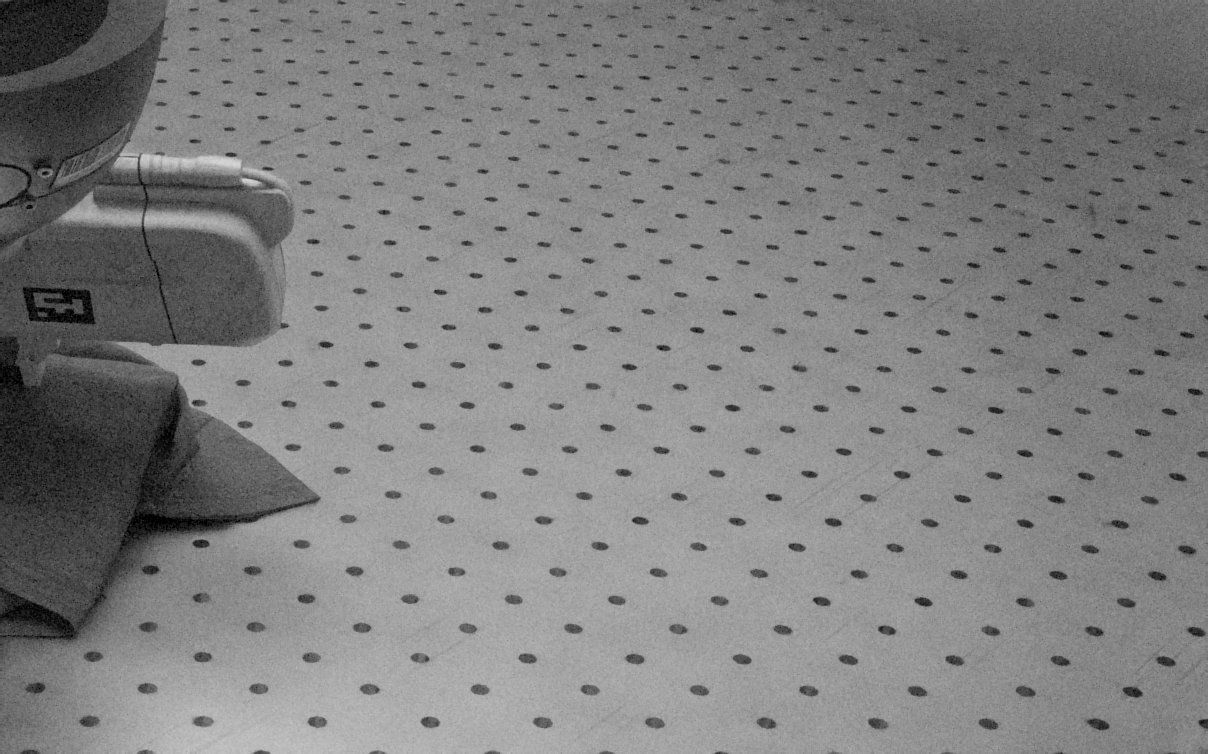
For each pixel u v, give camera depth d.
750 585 0.642
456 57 1.038
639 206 0.887
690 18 1.099
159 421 0.664
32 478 0.638
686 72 1.029
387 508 0.674
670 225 0.871
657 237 0.860
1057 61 1.137
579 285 0.819
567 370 0.759
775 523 0.673
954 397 0.749
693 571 0.647
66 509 0.632
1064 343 0.788
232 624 0.617
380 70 1.020
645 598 0.634
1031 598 0.640
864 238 0.865
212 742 0.569
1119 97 1.015
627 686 0.596
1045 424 0.734
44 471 0.637
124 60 0.313
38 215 0.357
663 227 0.869
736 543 0.662
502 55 1.043
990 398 0.749
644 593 0.636
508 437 0.716
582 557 0.653
